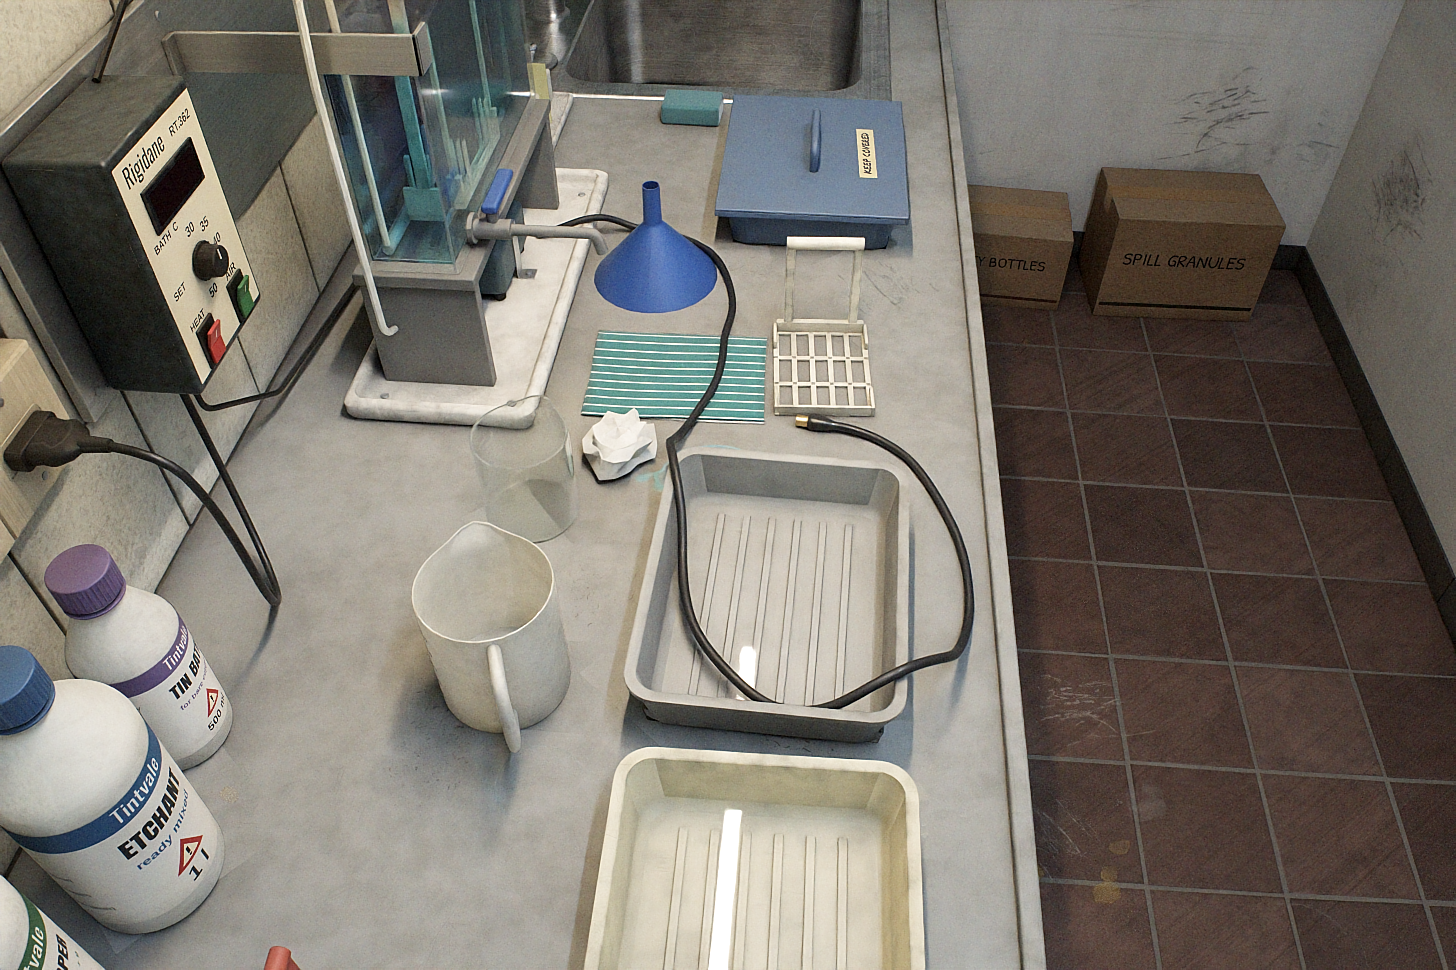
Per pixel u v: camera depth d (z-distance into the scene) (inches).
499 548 29.91
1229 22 88.75
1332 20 87.68
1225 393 92.60
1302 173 97.63
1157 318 99.57
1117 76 93.05
